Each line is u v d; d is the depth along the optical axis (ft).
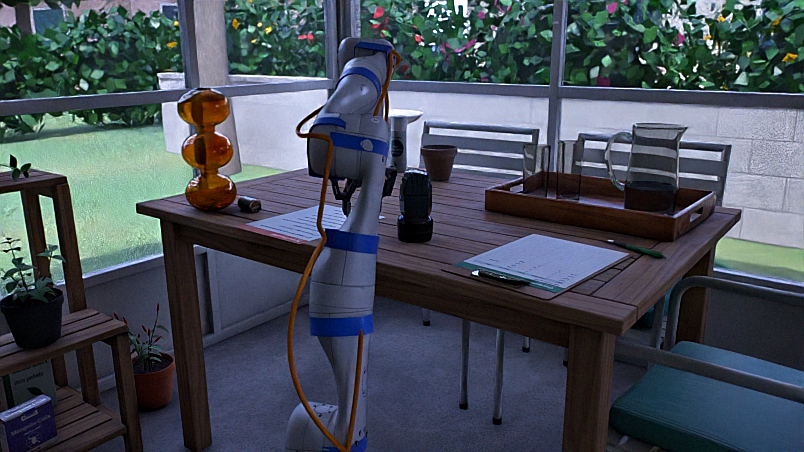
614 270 3.974
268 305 9.360
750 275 7.000
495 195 5.317
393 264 4.105
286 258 4.982
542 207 5.072
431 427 6.709
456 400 7.213
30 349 5.368
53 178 5.832
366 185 3.001
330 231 3.021
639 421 4.085
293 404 7.154
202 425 6.308
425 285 3.969
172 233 5.726
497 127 7.837
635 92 7.257
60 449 5.658
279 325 9.164
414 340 8.675
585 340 3.552
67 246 5.989
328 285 2.985
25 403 5.598
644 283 3.754
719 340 7.355
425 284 3.968
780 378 4.523
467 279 3.836
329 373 7.821
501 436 6.548
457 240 4.599
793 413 4.093
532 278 3.805
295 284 9.729
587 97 7.593
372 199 3.010
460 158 8.129
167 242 5.803
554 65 7.748
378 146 2.987
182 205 5.645
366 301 3.038
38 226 6.373
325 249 3.064
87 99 6.784
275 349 8.445
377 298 10.111
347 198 4.349
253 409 7.061
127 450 6.114
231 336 8.824
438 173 6.511
